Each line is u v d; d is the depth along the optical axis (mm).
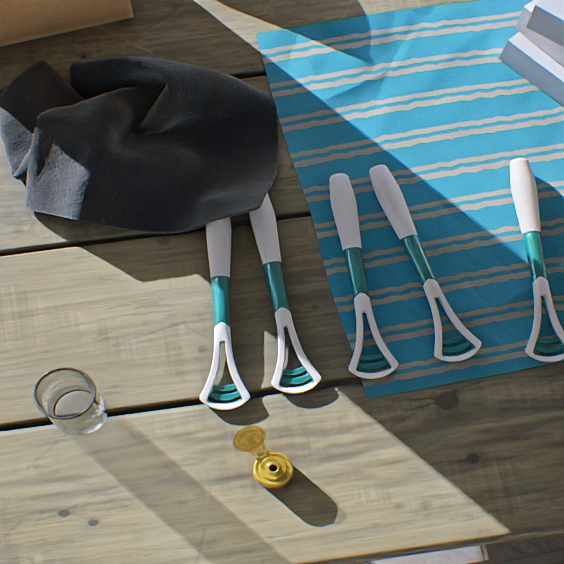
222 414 956
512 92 1045
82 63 1028
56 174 989
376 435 953
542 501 938
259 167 1014
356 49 1057
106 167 978
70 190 982
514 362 971
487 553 1679
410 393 963
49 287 987
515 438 953
